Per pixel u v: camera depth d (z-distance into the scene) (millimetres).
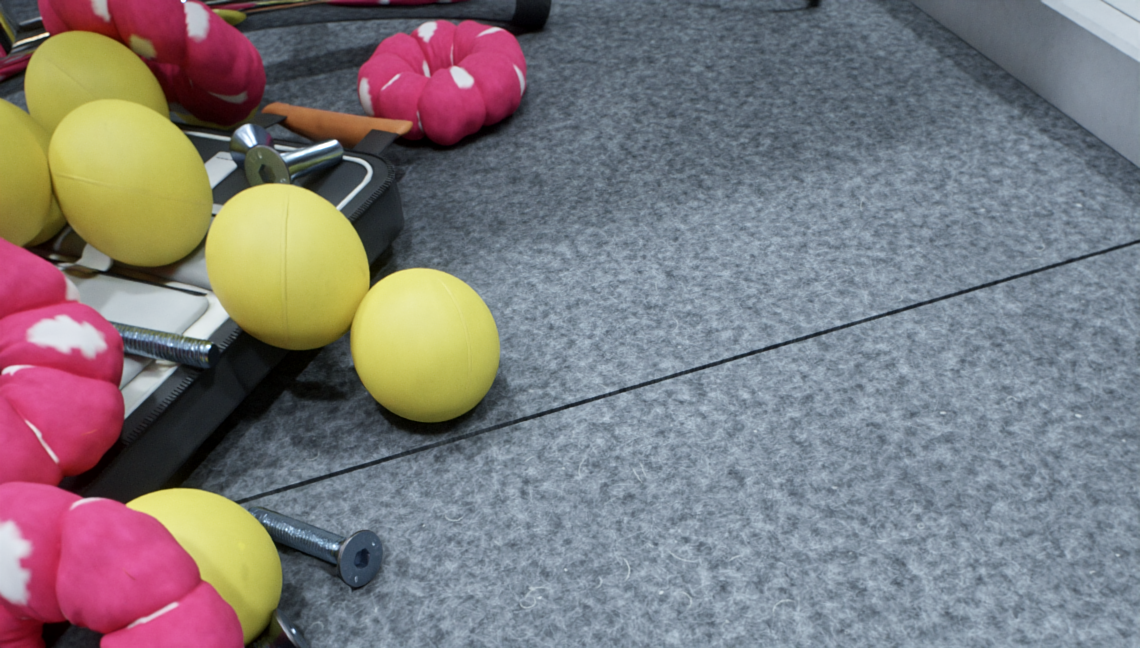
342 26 654
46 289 309
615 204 485
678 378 399
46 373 300
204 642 253
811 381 390
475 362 359
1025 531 333
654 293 436
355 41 637
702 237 460
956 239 440
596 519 355
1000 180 466
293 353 434
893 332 404
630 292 438
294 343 358
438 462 381
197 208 375
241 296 338
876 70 545
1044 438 359
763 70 558
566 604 332
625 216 477
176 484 387
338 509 370
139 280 392
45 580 246
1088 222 439
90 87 408
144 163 351
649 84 560
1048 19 488
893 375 388
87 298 380
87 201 352
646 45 592
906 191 468
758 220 464
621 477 367
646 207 480
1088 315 399
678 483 362
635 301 434
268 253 329
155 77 479
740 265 443
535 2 598
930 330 403
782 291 428
